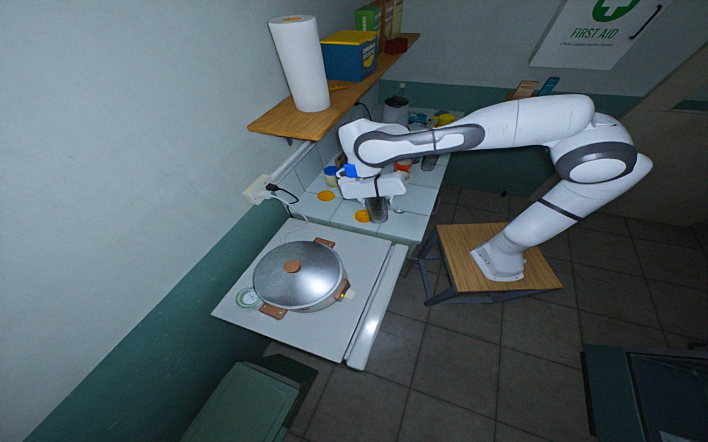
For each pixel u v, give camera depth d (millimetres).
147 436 707
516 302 1416
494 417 1088
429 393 1157
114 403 565
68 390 462
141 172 444
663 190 1478
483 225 1069
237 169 659
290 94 751
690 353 793
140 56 383
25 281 354
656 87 1045
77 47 320
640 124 1186
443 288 1495
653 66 1009
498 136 437
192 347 750
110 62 354
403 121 1202
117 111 381
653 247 1605
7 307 346
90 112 354
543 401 1116
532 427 1060
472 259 961
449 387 1168
